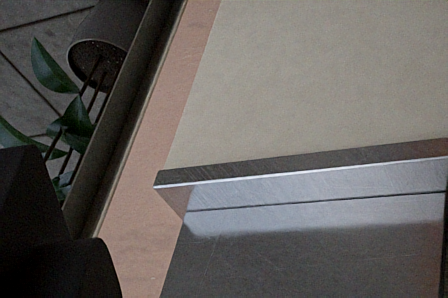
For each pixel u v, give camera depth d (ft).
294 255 2.301
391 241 2.168
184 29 4.079
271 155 2.433
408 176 2.176
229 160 2.512
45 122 7.278
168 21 4.553
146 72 4.314
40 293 0.253
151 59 4.376
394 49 2.475
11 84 6.905
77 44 5.417
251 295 2.282
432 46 2.401
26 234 0.272
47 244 0.280
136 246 3.184
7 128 4.660
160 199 3.300
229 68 2.834
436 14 2.486
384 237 2.188
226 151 2.548
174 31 4.105
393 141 2.228
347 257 2.205
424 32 2.459
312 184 2.326
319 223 2.333
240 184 2.423
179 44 4.009
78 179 3.713
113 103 4.026
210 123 2.682
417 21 2.508
